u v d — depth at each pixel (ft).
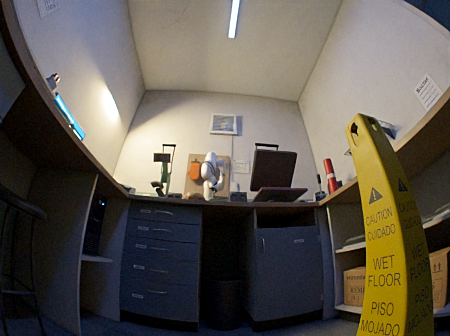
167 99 8.259
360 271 2.454
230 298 3.067
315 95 7.254
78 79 3.445
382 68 3.346
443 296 0.596
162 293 2.692
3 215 1.373
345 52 4.839
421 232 0.939
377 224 1.254
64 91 3.020
